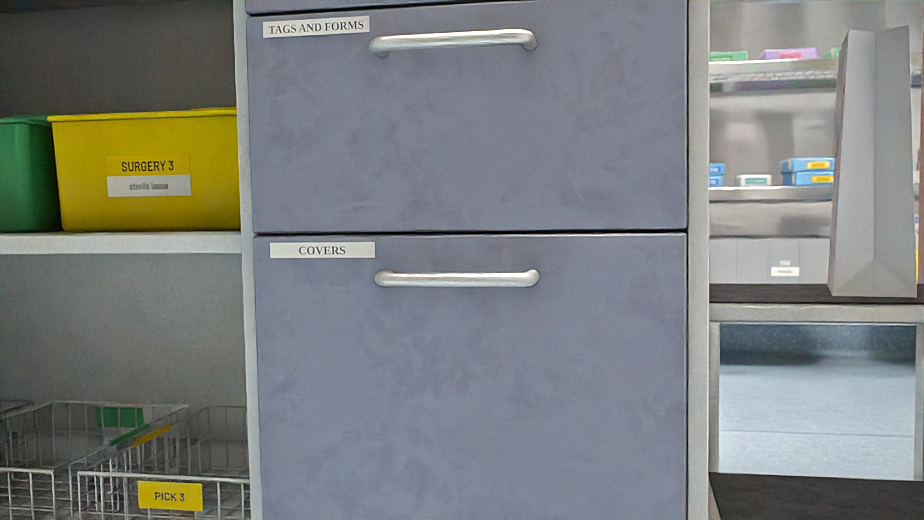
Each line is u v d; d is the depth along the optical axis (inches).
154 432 45.28
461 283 27.89
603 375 28.75
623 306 28.46
